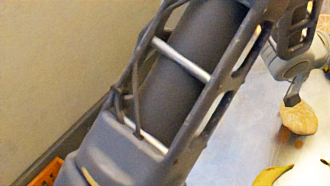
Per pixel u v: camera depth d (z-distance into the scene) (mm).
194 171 756
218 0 329
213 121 371
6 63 1064
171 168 326
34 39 1115
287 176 767
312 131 781
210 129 371
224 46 335
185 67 329
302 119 790
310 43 583
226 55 315
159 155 323
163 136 337
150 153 321
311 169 781
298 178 766
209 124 371
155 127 335
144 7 1525
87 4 1245
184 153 334
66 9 1176
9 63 1072
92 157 329
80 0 1212
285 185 754
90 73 1395
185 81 333
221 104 370
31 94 1188
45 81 1218
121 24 1440
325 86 924
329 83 931
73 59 1289
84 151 336
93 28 1315
